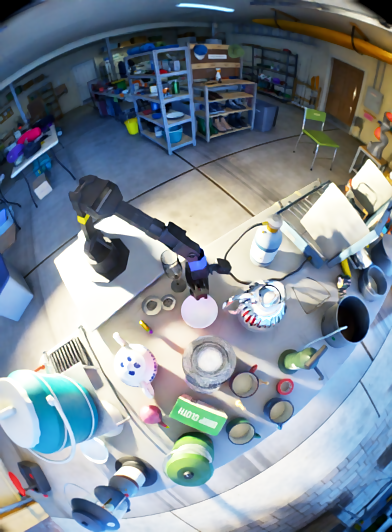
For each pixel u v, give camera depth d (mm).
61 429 292
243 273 816
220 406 615
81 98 4544
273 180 2072
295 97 3269
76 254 865
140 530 588
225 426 581
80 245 884
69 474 887
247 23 1807
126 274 804
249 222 918
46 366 510
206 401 626
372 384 1103
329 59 1530
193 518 722
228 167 2187
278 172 2137
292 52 2073
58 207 2151
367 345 1266
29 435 216
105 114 3429
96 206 456
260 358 677
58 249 1870
